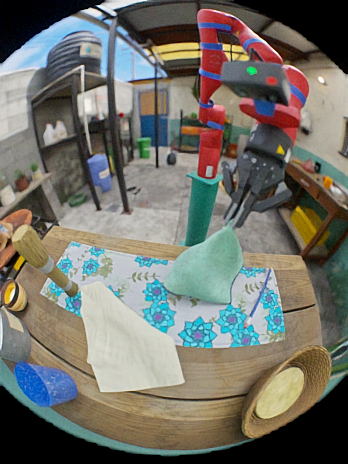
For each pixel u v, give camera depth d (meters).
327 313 0.596
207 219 0.749
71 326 0.187
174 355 0.158
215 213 1.731
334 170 0.825
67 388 0.070
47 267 0.169
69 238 0.360
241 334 0.187
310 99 0.765
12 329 0.098
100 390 0.101
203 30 0.105
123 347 0.168
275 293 0.238
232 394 0.098
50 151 1.424
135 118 3.769
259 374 0.117
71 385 0.084
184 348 0.179
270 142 0.143
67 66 0.551
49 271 0.174
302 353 0.094
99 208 1.753
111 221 1.606
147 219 1.634
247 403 0.063
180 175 2.609
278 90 0.059
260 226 1.555
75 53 0.456
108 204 1.876
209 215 0.735
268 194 1.878
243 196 0.212
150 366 0.148
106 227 1.528
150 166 3.008
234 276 0.260
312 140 1.110
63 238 0.359
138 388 0.118
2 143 0.609
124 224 1.568
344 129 0.421
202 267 0.216
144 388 0.119
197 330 0.202
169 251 0.337
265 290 0.246
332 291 0.734
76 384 0.096
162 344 0.168
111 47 0.458
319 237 0.775
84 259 0.309
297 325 0.169
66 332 0.175
